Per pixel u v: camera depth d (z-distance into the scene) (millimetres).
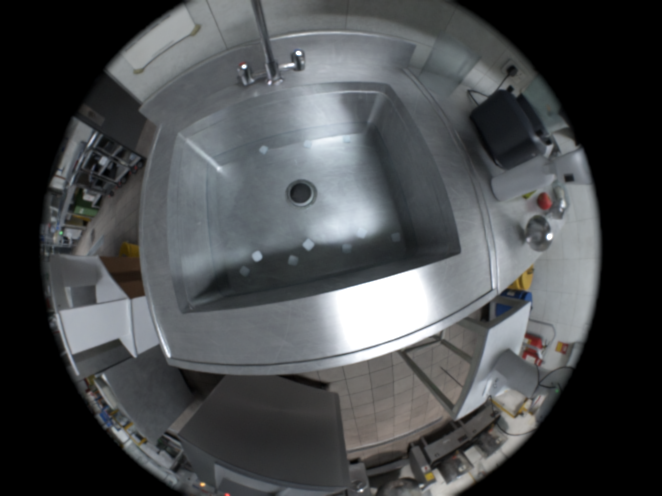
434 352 1097
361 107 366
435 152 259
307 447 427
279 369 233
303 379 1092
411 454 825
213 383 1079
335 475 264
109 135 387
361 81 269
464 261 248
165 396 653
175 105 239
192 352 238
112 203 1181
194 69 167
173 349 238
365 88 293
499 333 292
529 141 115
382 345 235
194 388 1068
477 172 252
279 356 240
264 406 633
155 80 132
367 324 243
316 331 243
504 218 247
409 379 1085
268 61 203
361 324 243
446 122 258
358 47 216
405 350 911
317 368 233
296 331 243
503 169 254
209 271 386
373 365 1097
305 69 272
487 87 234
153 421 355
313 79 269
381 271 319
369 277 290
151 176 258
